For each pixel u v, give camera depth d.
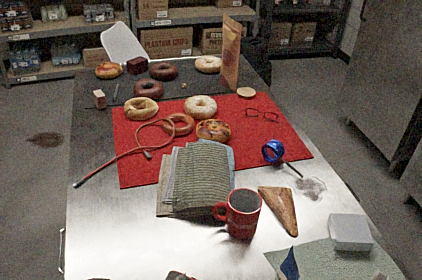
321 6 3.475
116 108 1.210
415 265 1.764
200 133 1.061
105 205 0.874
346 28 3.591
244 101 1.272
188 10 3.273
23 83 3.143
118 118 1.163
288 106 2.954
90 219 0.836
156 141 1.075
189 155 0.952
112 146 1.056
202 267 0.748
